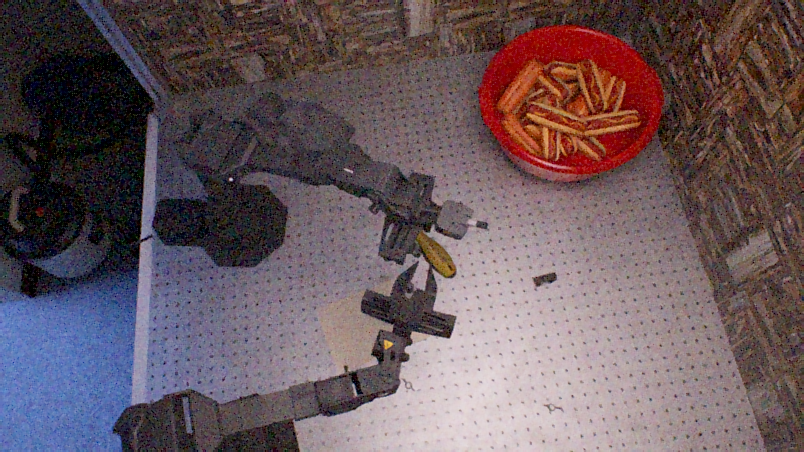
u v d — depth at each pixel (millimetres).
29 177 2247
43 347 2082
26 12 2216
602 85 1286
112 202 2294
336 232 1328
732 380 1159
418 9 1334
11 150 1956
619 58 1340
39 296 2158
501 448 1133
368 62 1483
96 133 2407
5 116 2158
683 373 1169
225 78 1472
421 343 1220
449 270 985
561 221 1309
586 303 1234
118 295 2143
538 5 1370
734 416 1139
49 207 1899
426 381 1190
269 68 1458
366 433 1157
